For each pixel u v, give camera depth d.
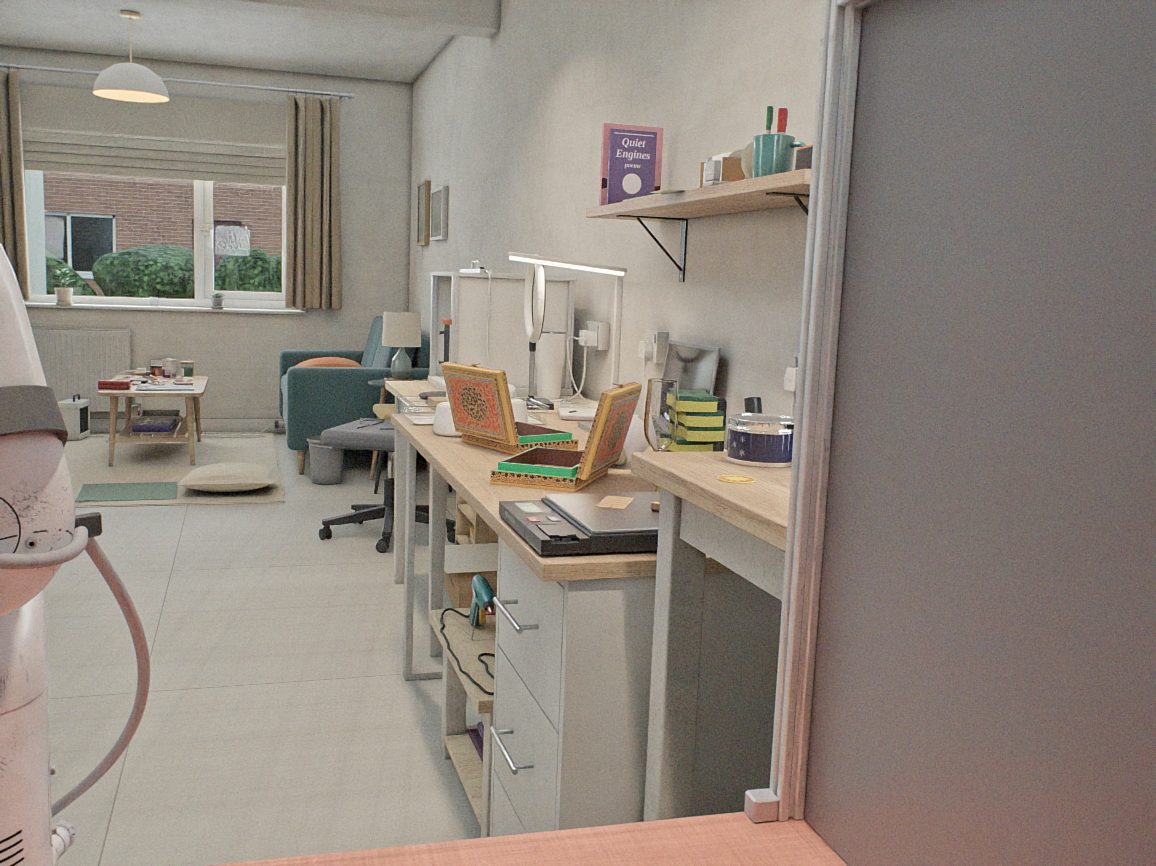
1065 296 0.521
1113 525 0.490
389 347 6.095
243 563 4.075
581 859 0.715
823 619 0.753
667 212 2.586
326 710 2.734
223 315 7.230
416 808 2.248
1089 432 0.505
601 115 3.467
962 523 0.599
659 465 1.294
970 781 0.592
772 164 2.051
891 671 0.669
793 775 0.777
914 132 0.646
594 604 1.467
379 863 0.700
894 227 0.667
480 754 2.371
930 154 0.630
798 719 0.772
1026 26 0.548
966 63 0.597
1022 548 0.551
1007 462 0.562
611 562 1.454
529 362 3.183
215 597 3.639
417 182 7.184
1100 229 0.498
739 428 1.312
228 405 7.321
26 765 0.559
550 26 4.044
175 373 6.698
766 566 1.111
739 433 1.314
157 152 6.937
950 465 0.610
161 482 5.498
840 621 0.730
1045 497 0.534
